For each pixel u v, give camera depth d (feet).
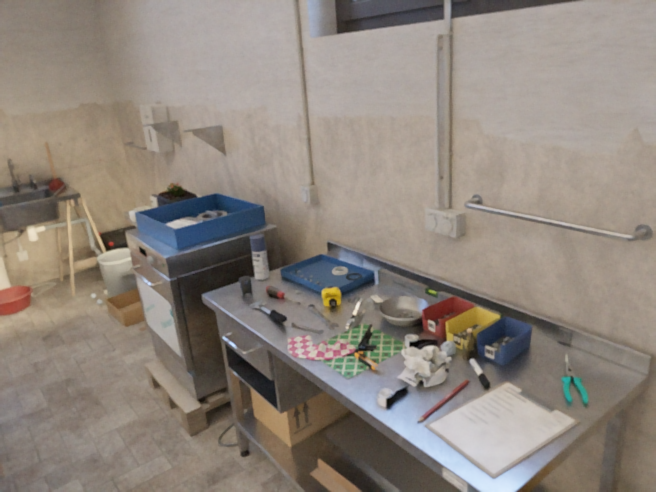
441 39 5.856
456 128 6.004
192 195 10.365
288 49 8.217
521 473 3.852
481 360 5.281
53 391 10.357
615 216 4.820
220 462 8.140
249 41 9.067
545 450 4.051
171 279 7.980
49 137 15.309
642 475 5.282
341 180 7.996
